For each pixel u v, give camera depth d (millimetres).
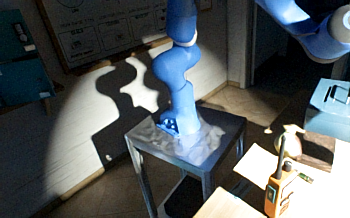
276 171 427
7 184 1376
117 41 1663
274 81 3084
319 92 772
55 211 1636
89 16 1461
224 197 554
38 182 1517
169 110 979
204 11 2337
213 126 1004
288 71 3323
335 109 673
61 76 1447
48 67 1375
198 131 984
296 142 607
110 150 1909
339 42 462
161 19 1918
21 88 1039
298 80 3024
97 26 1518
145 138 986
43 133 1457
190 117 950
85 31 1467
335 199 515
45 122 1448
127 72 1828
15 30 999
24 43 1050
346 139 665
